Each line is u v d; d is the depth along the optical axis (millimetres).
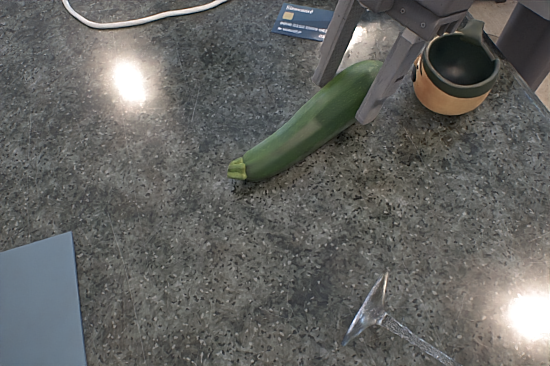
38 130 495
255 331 376
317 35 538
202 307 388
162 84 517
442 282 386
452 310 375
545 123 459
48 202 449
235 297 391
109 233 428
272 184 444
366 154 454
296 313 381
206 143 473
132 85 519
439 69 481
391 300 382
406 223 415
